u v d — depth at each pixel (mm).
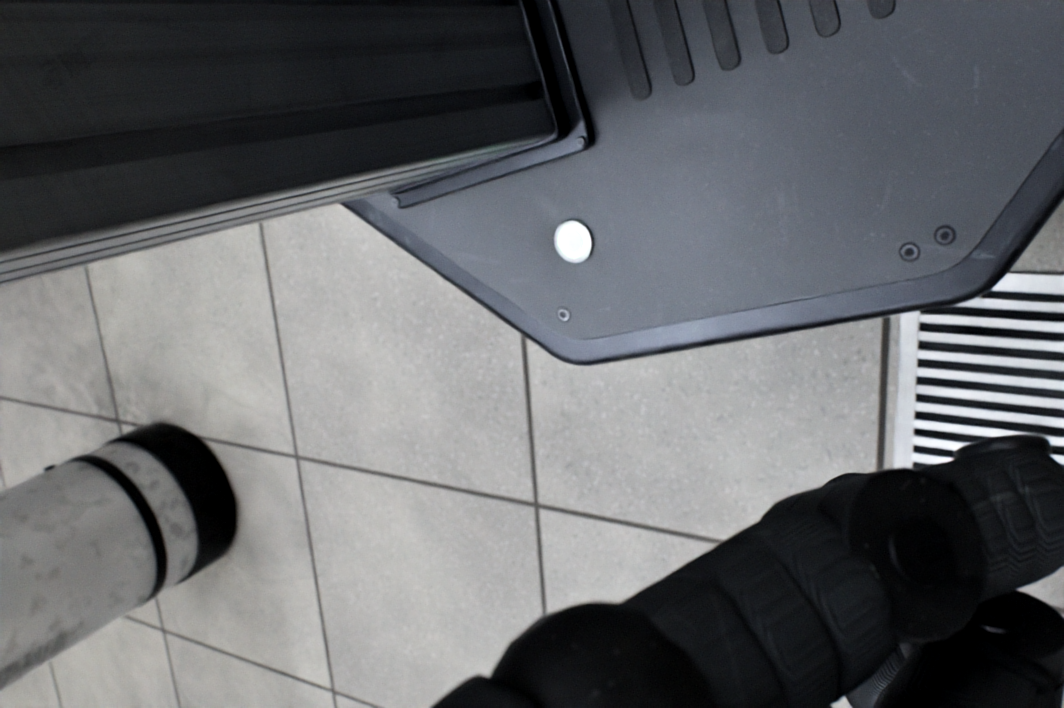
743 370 733
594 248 481
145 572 1005
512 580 919
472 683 81
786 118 414
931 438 671
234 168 291
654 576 832
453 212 519
